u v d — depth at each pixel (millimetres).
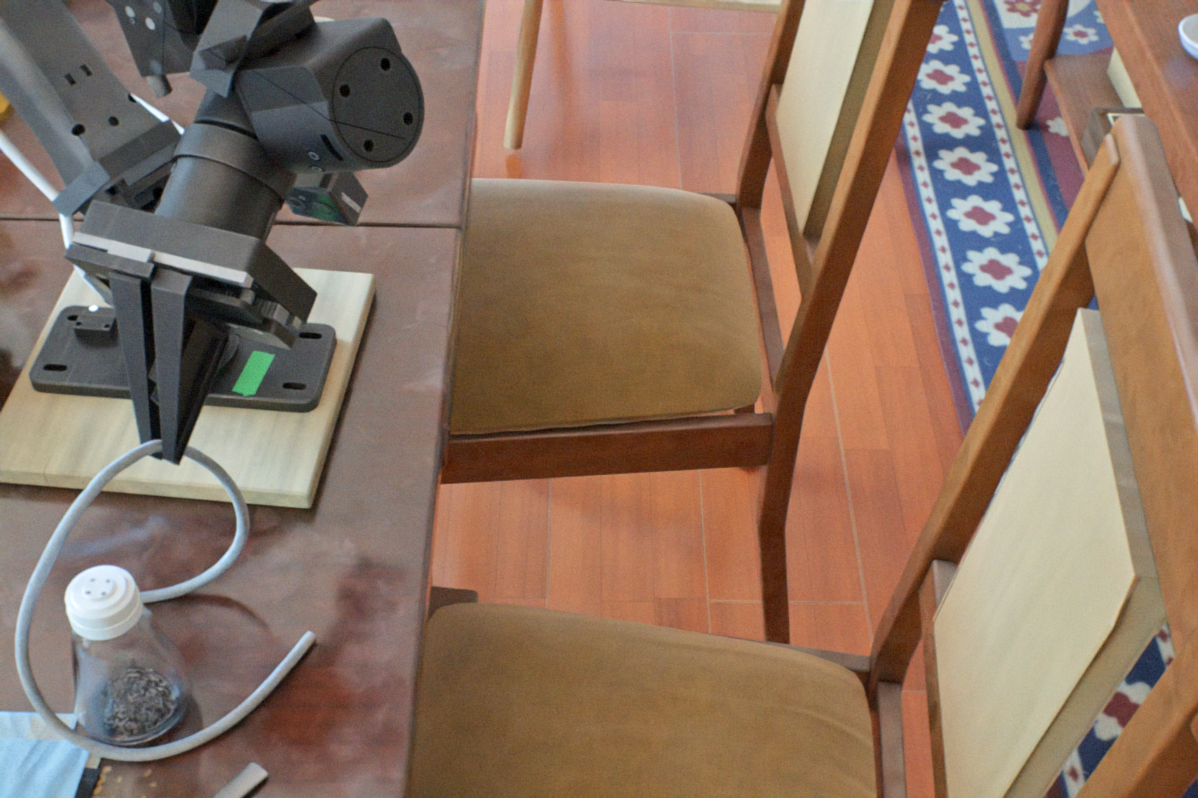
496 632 1235
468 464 1462
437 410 1002
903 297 2259
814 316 1359
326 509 939
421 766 1155
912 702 1758
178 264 739
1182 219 837
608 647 1219
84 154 874
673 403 1457
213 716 833
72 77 877
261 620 879
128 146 878
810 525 1944
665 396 1456
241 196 759
